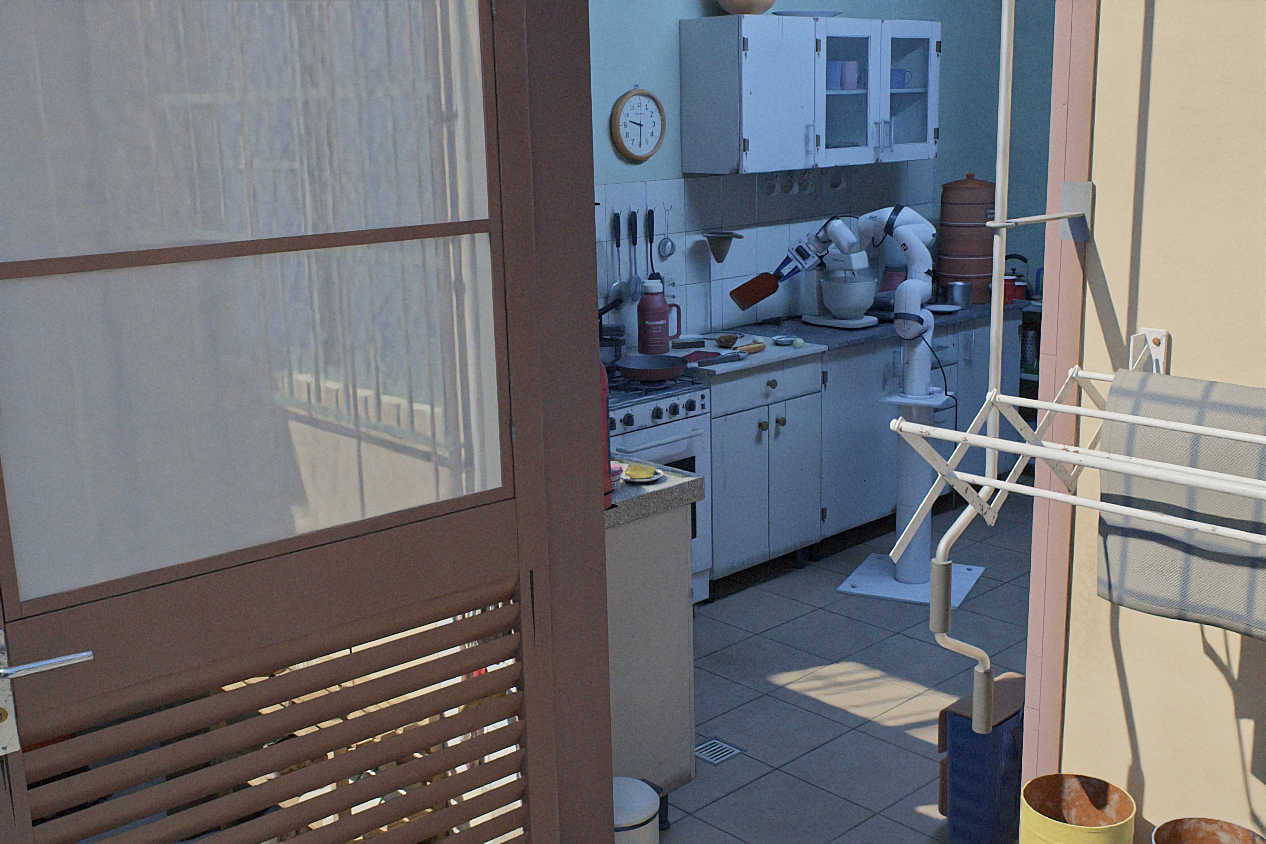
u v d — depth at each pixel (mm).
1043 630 1737
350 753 2254
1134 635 1651
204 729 3334
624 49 4774
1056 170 1613
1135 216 1558
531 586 2438
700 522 4533
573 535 2540
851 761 3643
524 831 2551
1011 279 5759
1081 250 1607
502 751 2709
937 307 5649
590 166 2434
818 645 4418
